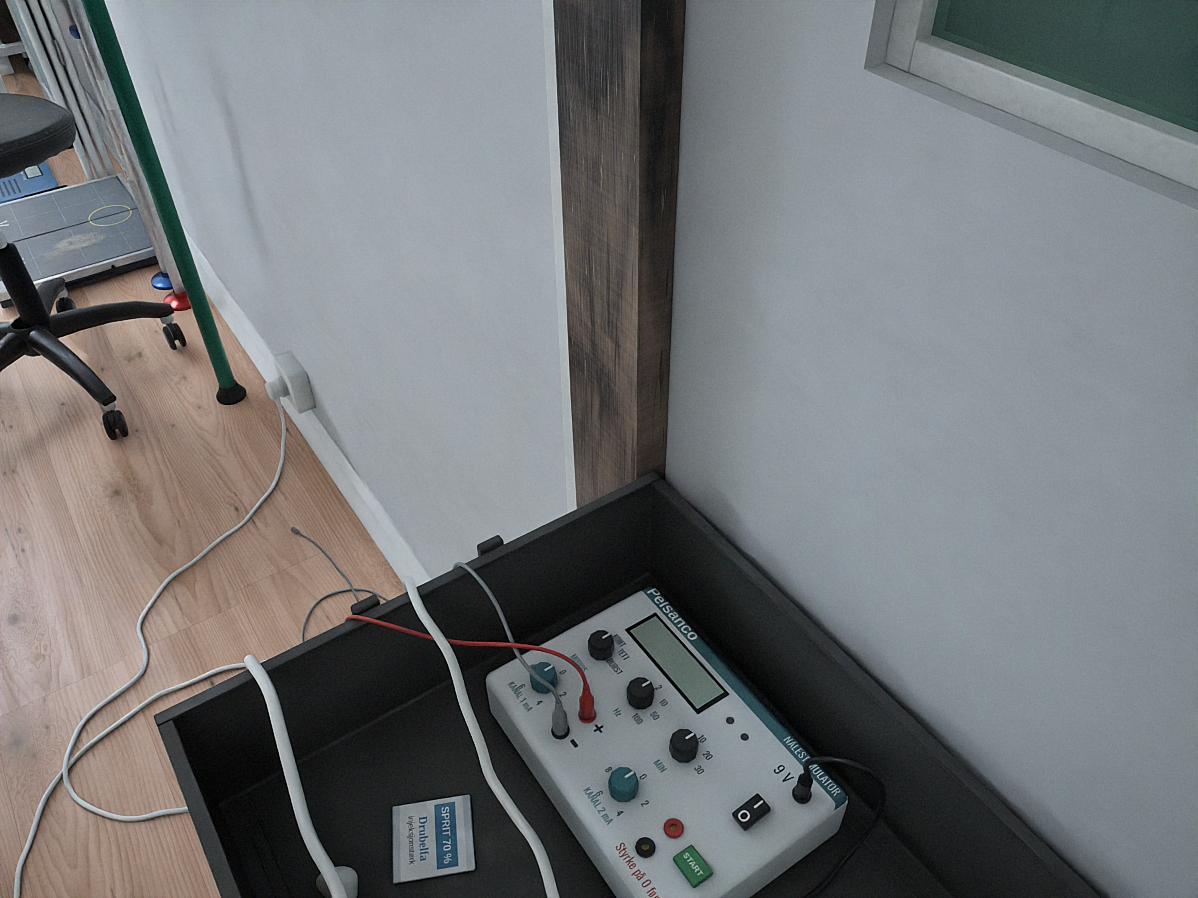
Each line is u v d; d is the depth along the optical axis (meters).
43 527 1.734
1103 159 0.345
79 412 1.975
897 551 0.520
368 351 1.324
